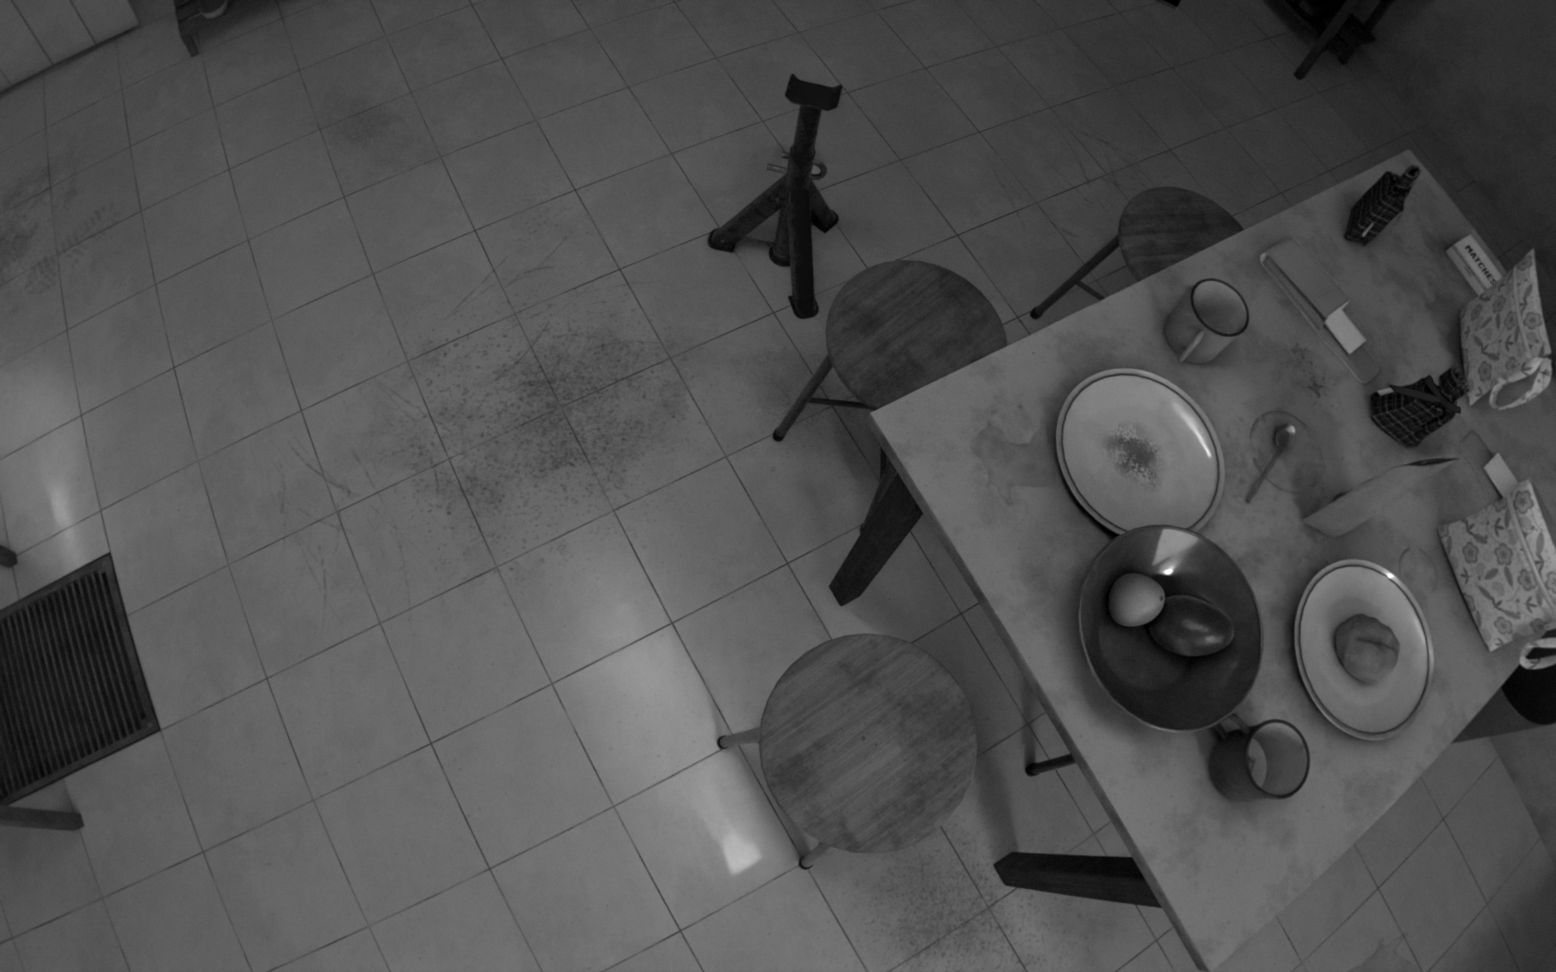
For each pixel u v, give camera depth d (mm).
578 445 1809
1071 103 2326
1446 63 2366
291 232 1942
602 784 1564
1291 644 1005
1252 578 1034
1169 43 2488
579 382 1863
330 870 1448
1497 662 1021
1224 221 1633
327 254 1927
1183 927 871
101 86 2079
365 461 1751
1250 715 968
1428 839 1637
